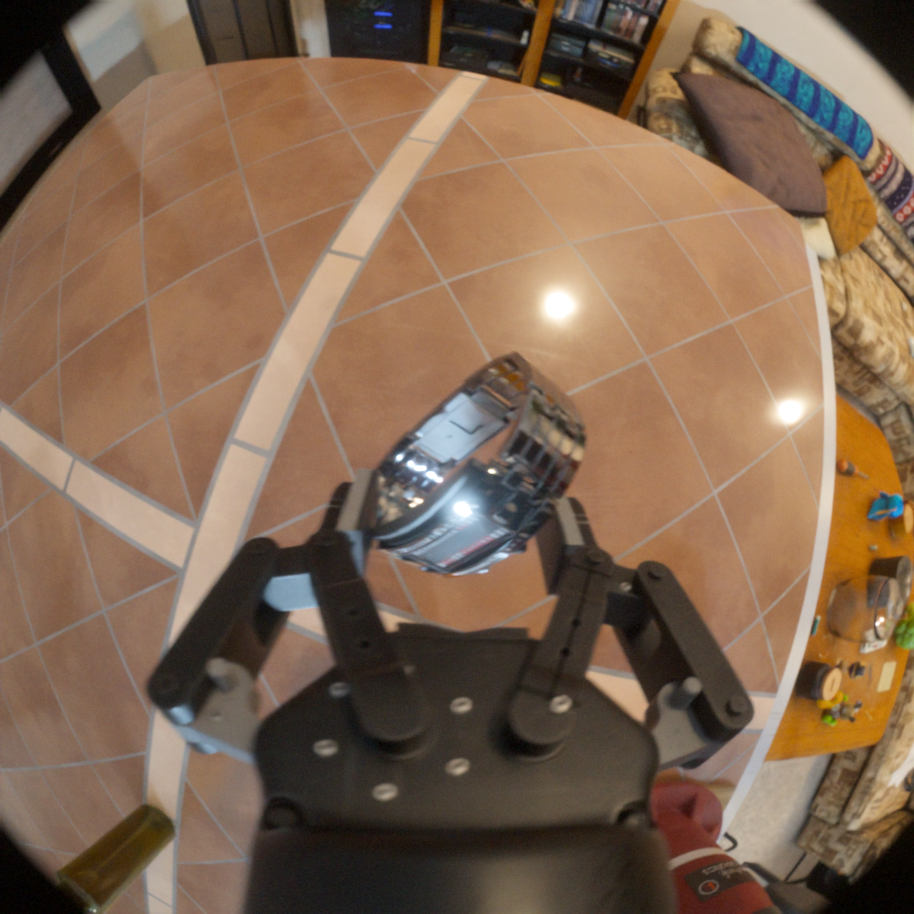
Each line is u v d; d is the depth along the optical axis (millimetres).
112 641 292
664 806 275
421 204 401
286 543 327
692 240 424
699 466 365
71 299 356
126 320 355
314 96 442
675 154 464
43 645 277
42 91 421
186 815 259
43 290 357
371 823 54
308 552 112
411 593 327
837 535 821
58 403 331
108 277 365
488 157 425
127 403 338
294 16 1238
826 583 793
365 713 67
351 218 392
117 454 328
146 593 306
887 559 758
